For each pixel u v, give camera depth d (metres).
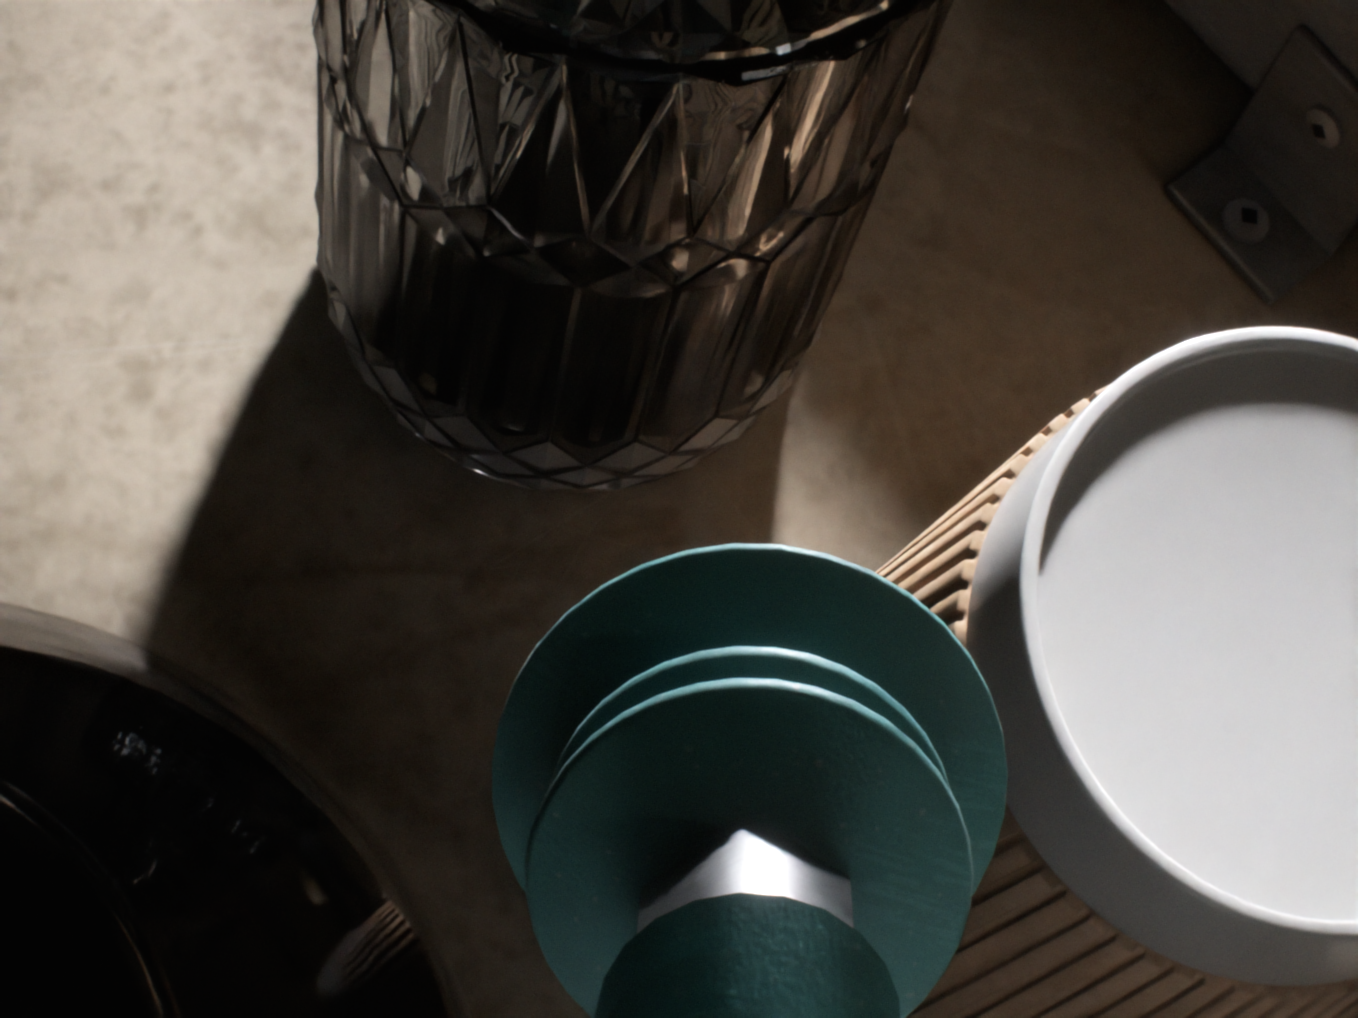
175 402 0.359
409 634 0.350
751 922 0.117
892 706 0.137
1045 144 0.399
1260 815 0.241
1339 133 0.373
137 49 0.382
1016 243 0.391
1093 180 0.398
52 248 0.366
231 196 0.374
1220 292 0.393
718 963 0.112
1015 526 0.253
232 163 0.376
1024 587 0.245
